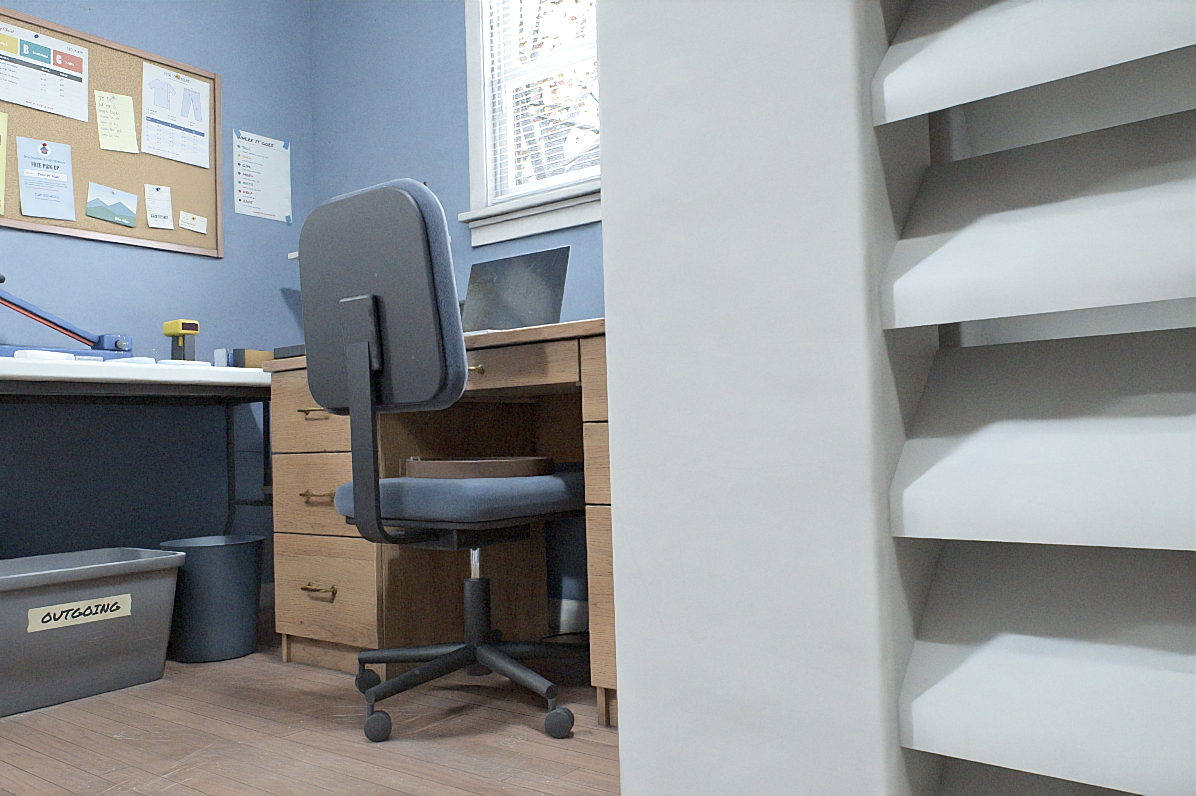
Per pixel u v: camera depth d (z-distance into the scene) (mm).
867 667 143
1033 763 130
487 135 2813
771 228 155
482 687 2023
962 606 149
